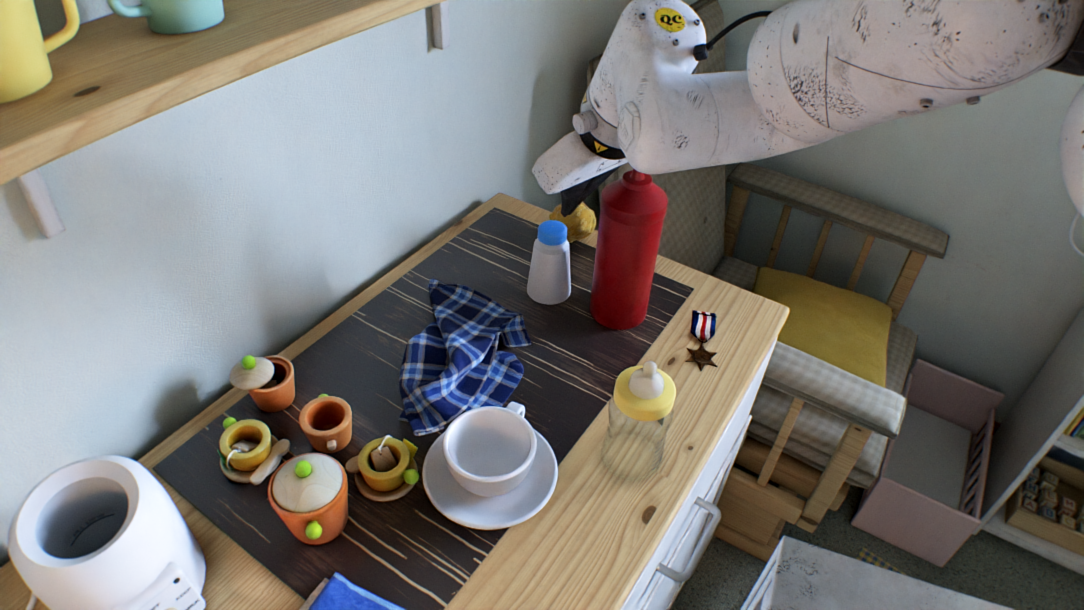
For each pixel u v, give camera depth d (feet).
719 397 2.670
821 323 4.642
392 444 2.273
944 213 5.212
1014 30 0.837
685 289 3.171
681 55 1.710
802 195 5.341
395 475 2.177
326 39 1.686
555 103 4.100
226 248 2.412
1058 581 4.930
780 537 5.271
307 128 2.527
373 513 2.194
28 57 1.268
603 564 2.102
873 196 5.483
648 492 2.318
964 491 5.345
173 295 2.283
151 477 1.784
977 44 0.855
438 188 3.414
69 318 1.963
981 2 0.827
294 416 2.486
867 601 1.983
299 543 2.090
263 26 1.626
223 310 2.509
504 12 3.298
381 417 2.507
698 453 2.455
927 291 5.641
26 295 1.814
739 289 3.202
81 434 2.141
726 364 2.814
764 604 2.102
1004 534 5.111
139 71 1.399
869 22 0.972
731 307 3.098
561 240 2.874
